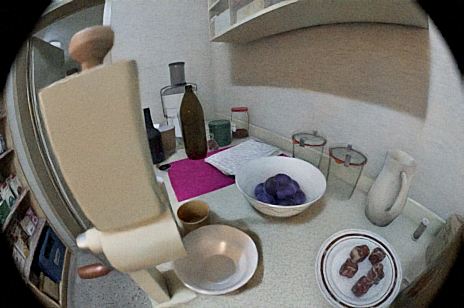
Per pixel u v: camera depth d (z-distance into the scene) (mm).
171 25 842
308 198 361
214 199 438
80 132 73
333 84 426
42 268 475
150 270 174
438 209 191
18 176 515
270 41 580
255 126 849
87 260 939
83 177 83
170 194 462
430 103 183
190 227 306
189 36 936
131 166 99
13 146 442
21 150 518
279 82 625
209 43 1023
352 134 422
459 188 129
